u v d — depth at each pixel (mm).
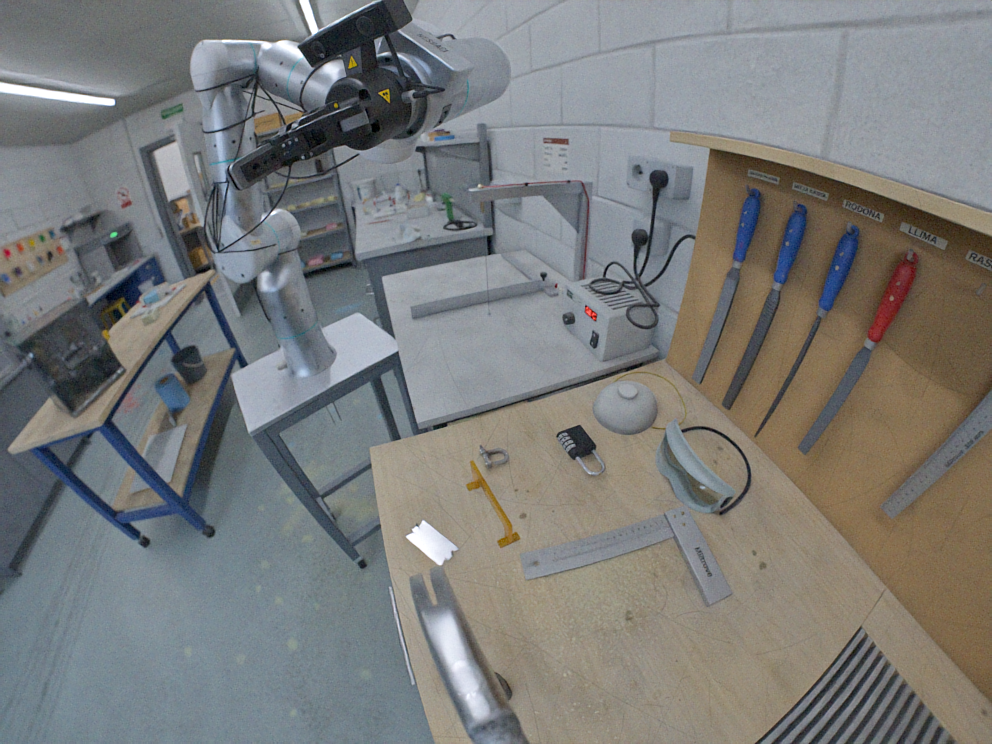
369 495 1523
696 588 368
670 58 486
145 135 2337
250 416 750
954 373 197
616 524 467
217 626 950
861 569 308
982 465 166
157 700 643
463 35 1339
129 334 1247
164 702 646
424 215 2013
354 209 3830
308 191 3553
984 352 162
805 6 225
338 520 1413
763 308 456
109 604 886
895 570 262
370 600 1125
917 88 163
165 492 1054
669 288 741
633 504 490
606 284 832
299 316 789
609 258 932
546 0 717
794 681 231
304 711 753
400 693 846
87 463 1570
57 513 1202
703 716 235
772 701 222
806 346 389
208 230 2618
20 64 641
